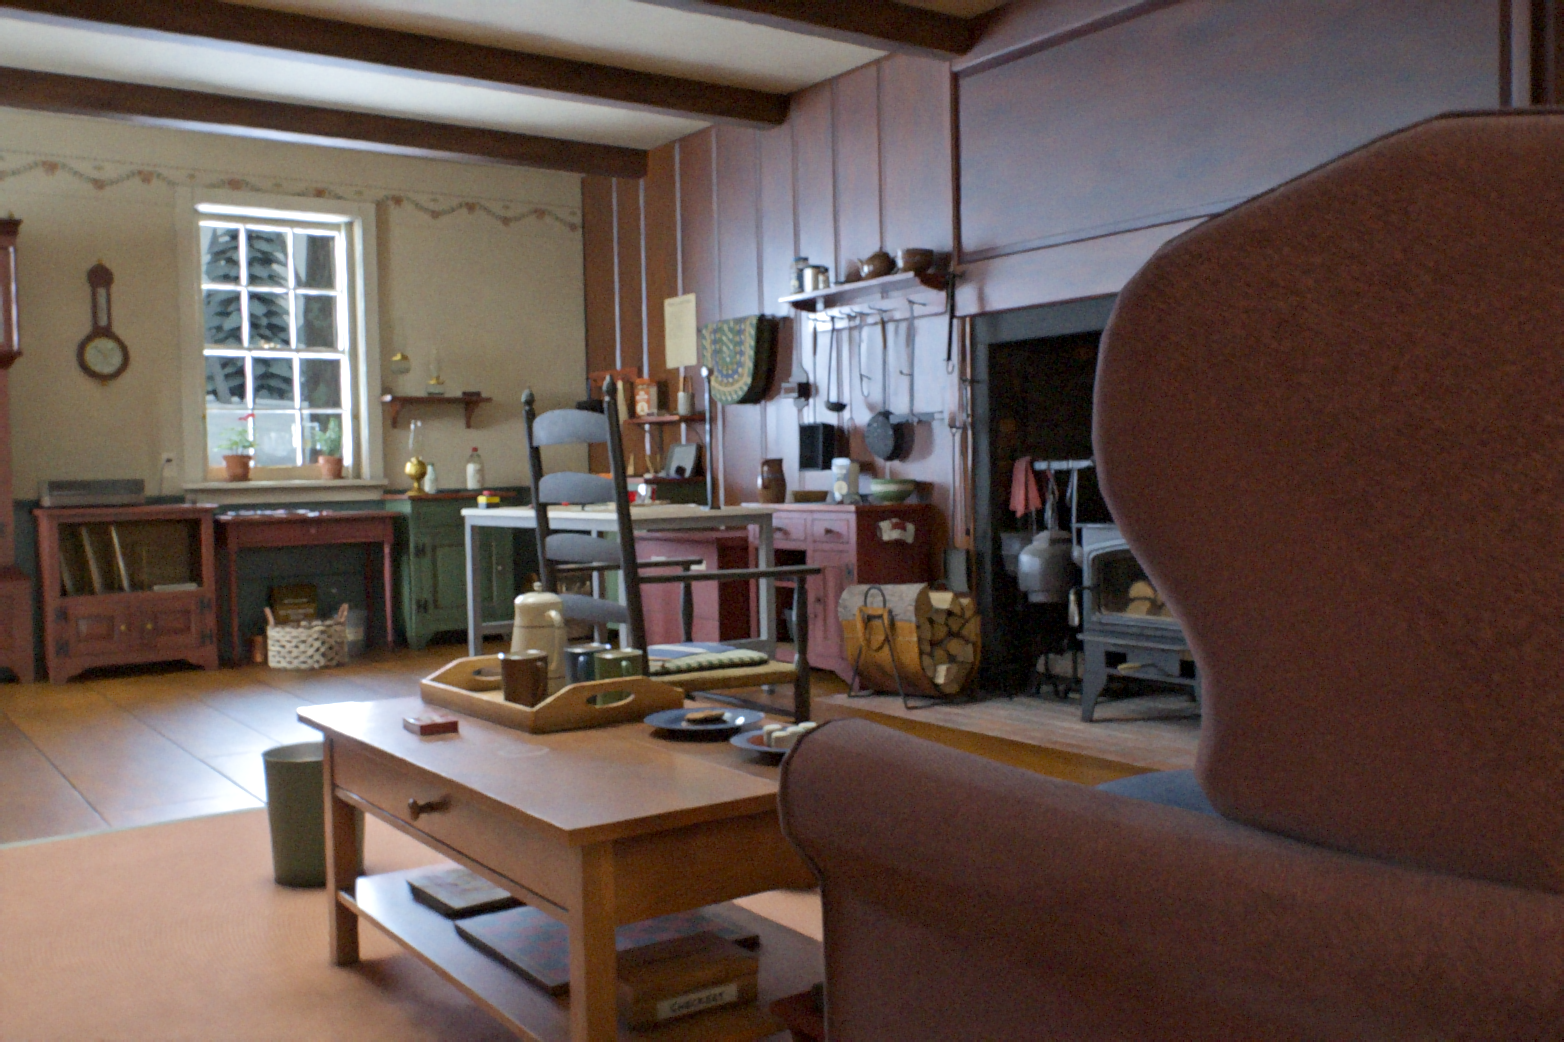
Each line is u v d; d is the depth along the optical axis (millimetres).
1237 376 903
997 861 1084
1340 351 857
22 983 2472
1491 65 3774
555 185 8044
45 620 6300
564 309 8090
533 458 3422
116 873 3159
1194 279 922
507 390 7896
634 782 1894
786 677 3303
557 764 2023
